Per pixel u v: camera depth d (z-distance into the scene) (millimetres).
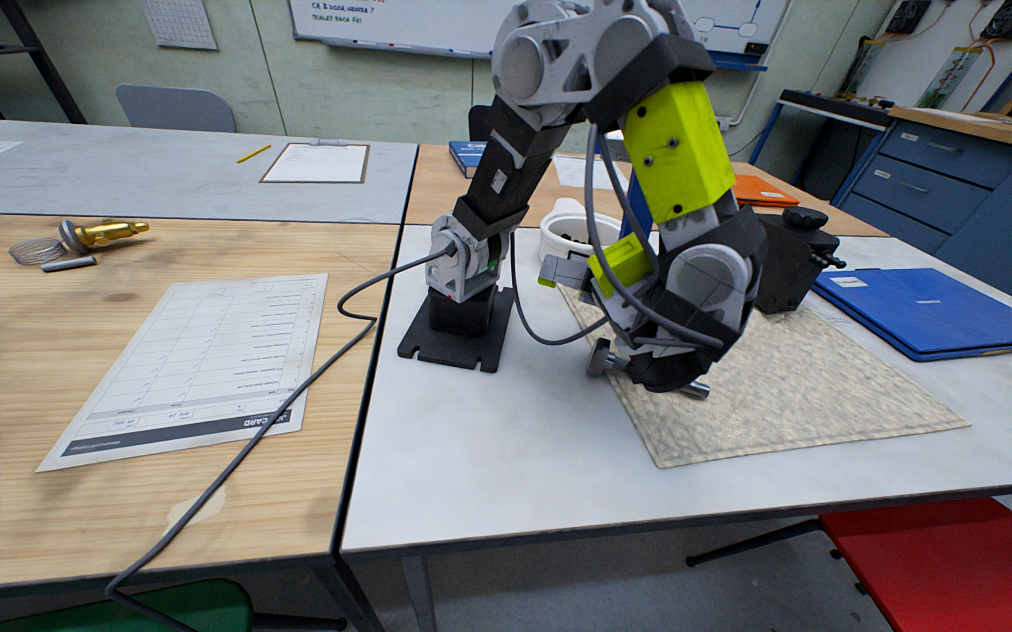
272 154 998
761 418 430
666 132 230
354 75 2226
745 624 883
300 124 2356
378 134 2446
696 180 232
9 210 654
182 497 314
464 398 421
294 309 511
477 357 461
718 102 2572
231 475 332
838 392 474
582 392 442
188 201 741
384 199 831
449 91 2338
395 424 387
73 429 350
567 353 493
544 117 280
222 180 836
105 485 316
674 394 448
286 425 373
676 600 909
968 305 642
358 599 496
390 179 930
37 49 1844
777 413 438
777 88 2559
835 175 2685
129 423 360
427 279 464
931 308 623
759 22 2274
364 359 453
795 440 410
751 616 897
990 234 1488
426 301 539
